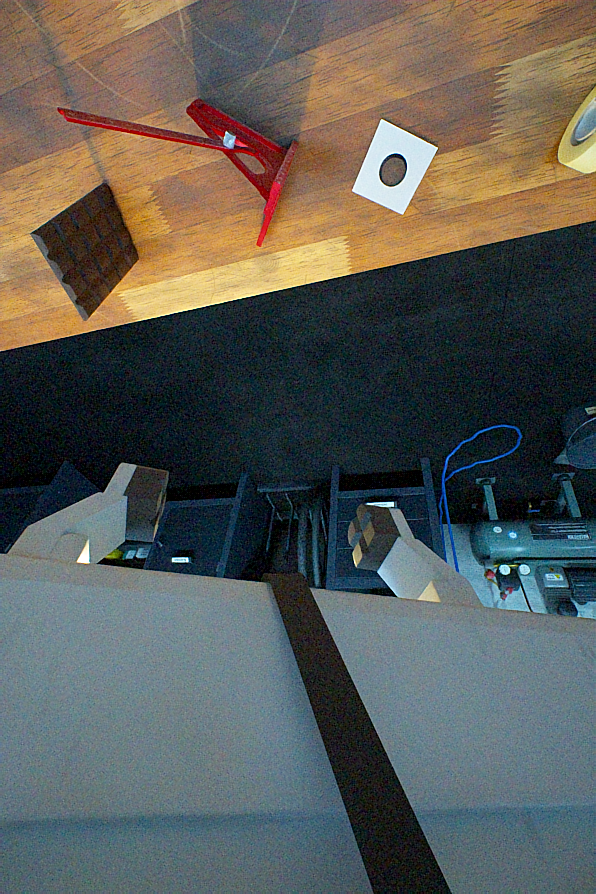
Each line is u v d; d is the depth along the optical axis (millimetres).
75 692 55
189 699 58
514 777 61
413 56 258
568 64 253
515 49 250
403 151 297
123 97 291
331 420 1743
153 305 432
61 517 89
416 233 343
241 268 387
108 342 1528
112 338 1509
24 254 400
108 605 66
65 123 308
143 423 1912
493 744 65
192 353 1524
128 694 56
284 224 349
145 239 374
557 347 1326
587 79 257
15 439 2152
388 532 121
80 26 264
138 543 2080
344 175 315
